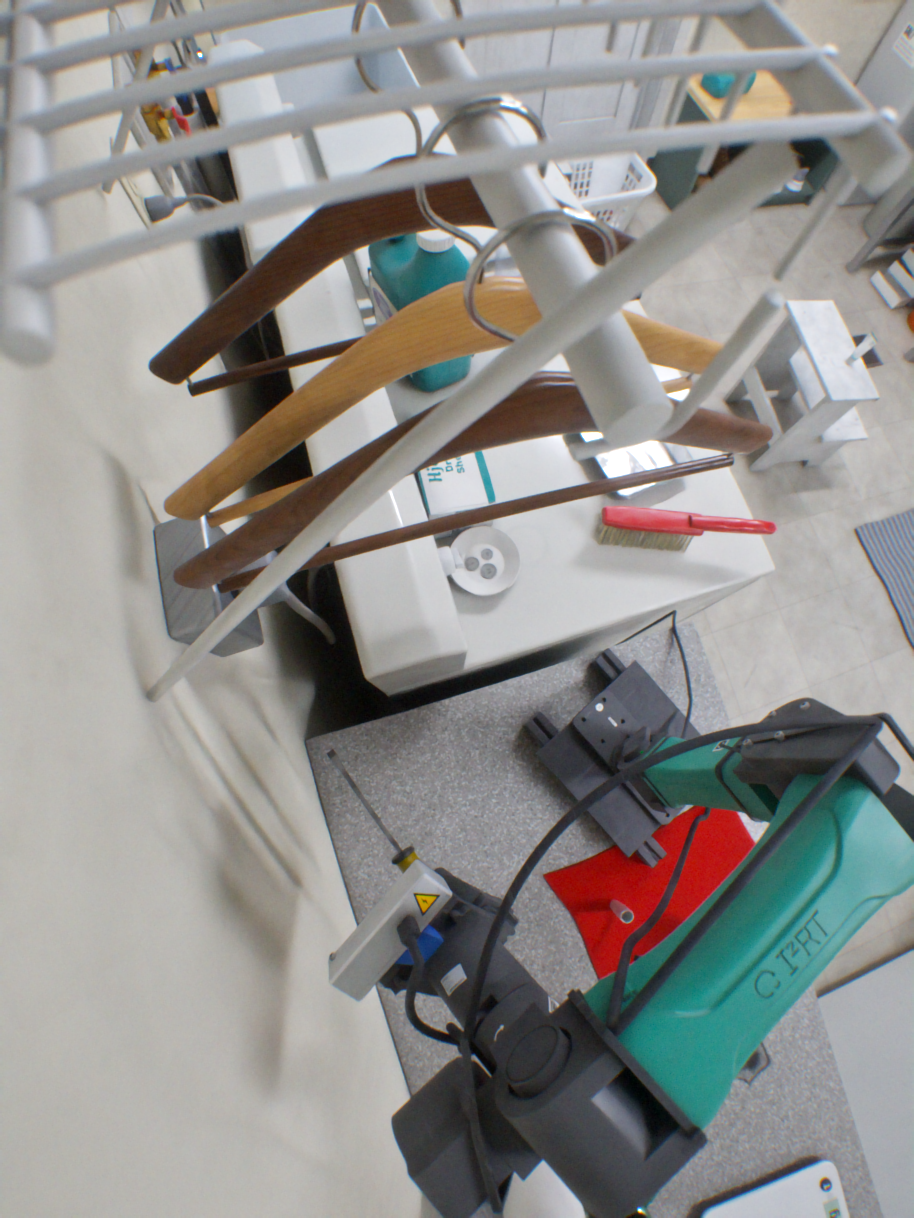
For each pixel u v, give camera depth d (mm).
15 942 177
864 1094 1003
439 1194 211
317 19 1203
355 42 70
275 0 73
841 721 223
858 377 1351
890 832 215
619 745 671
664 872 676
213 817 384
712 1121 598
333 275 695
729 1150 588
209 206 890
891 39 1670
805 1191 558
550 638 746
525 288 240
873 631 1688
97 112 68
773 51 71
